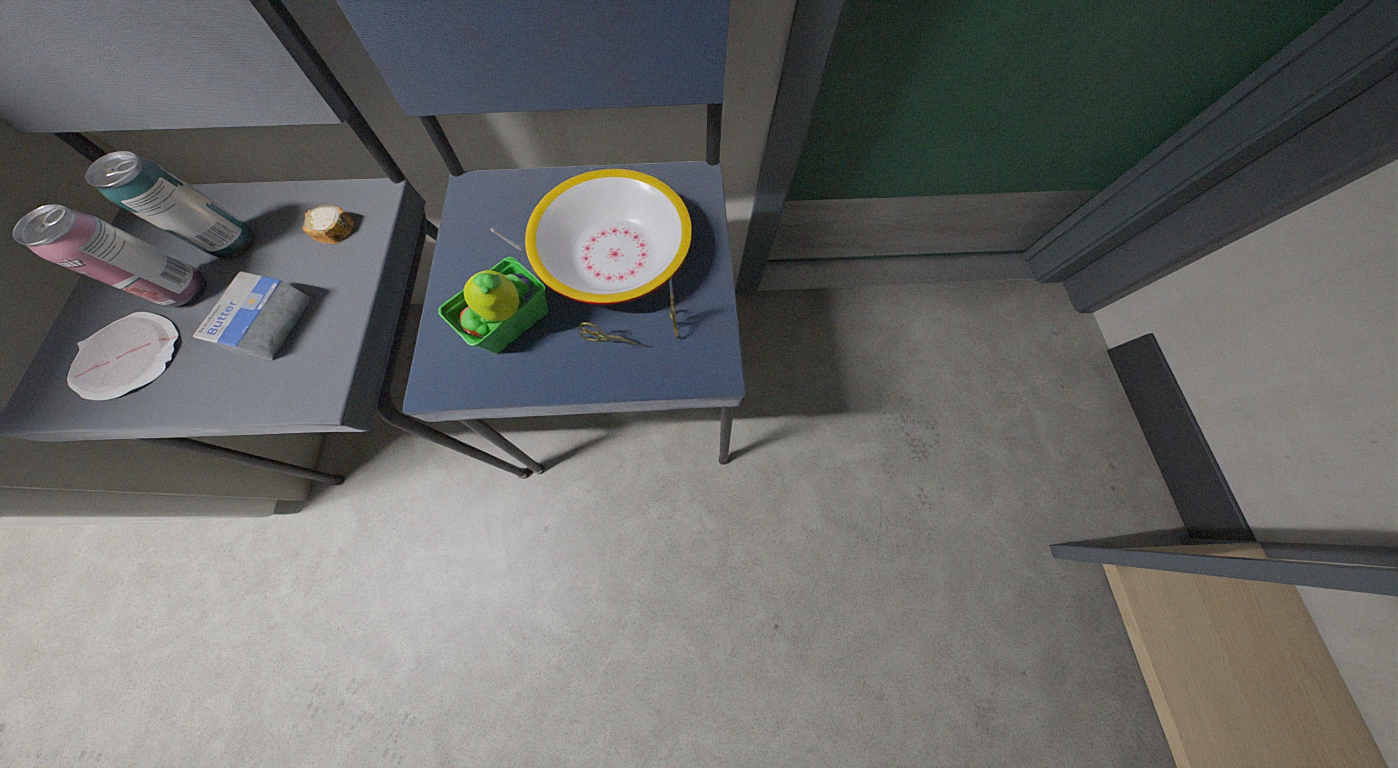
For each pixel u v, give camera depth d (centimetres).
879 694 73.1
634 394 43.5
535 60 41.0
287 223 51.9
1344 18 54.0
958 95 64.5
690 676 74.3
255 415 42.9
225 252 48.5
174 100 42.2
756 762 69.9
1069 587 79.0
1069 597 78.4
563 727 71.8
